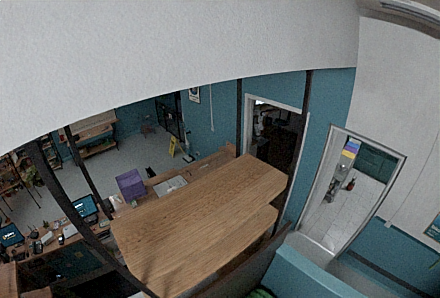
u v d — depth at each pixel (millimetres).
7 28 105
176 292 847
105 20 221
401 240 1241
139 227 869
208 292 889
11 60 136
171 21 294
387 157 3227
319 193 2570
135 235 822
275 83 2243
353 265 1918
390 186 1437
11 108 163
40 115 207
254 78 2484
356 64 1331
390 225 1384
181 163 4791
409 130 1081
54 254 1619
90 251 1958
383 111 1279
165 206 1007
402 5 473
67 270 1717
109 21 226
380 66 1152
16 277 372
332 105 1737
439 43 510
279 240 1323
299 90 2008
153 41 292
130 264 674
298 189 2518
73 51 210
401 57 933
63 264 1657
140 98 322
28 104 186
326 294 1040
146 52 293
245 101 2770
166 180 2821
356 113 1536
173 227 880
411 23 686
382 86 1208
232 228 870
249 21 405
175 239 816
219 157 3331
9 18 99
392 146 1280
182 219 927
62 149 4751
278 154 4979
